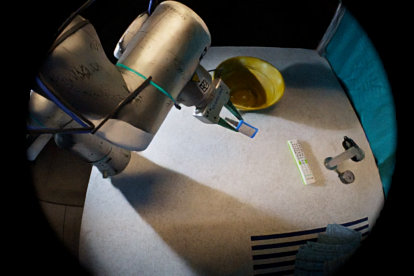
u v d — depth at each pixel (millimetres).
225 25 2543
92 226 546
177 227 555
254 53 980
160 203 592
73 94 151
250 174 642
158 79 201
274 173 643
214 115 410
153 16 202
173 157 674
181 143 703
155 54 194
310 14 2405
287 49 1007
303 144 700
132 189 613
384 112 603
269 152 684
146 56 192
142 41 194
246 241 534
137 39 198
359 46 696
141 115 201
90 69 152
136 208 582
